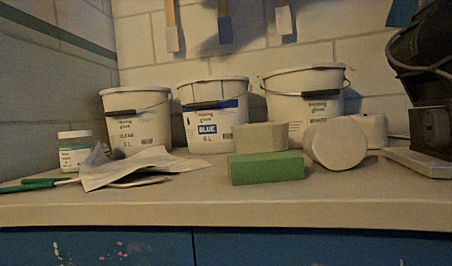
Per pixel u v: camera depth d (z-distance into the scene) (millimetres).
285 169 287
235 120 572
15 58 489
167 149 671
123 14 833
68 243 303
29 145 499
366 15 681
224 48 768
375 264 232
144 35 821
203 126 567
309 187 257
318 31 708
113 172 362
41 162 522
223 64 771
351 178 277
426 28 265
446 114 262
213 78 544
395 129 681
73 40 647
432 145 274
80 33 675
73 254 302
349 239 235
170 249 275
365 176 280
